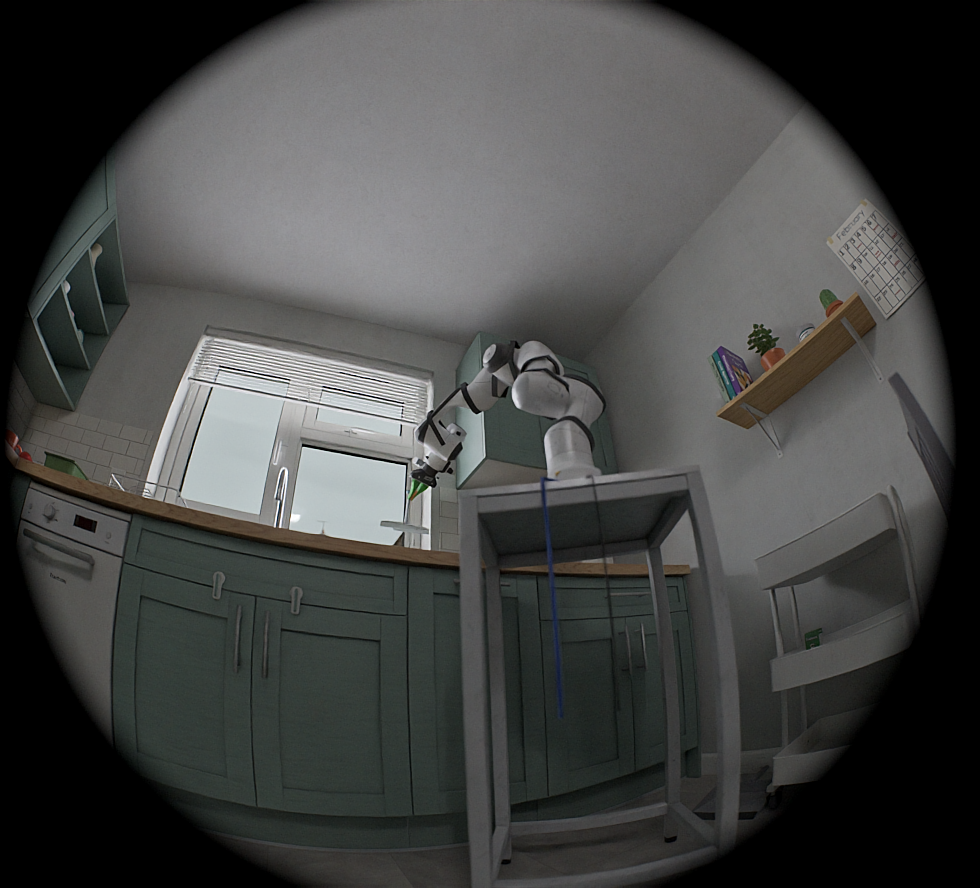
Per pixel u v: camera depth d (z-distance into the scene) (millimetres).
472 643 654
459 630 1103
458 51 1055
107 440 1345
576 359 2637
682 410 1779
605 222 1779
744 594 1279
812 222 1100
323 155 1410
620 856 611
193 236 1614
